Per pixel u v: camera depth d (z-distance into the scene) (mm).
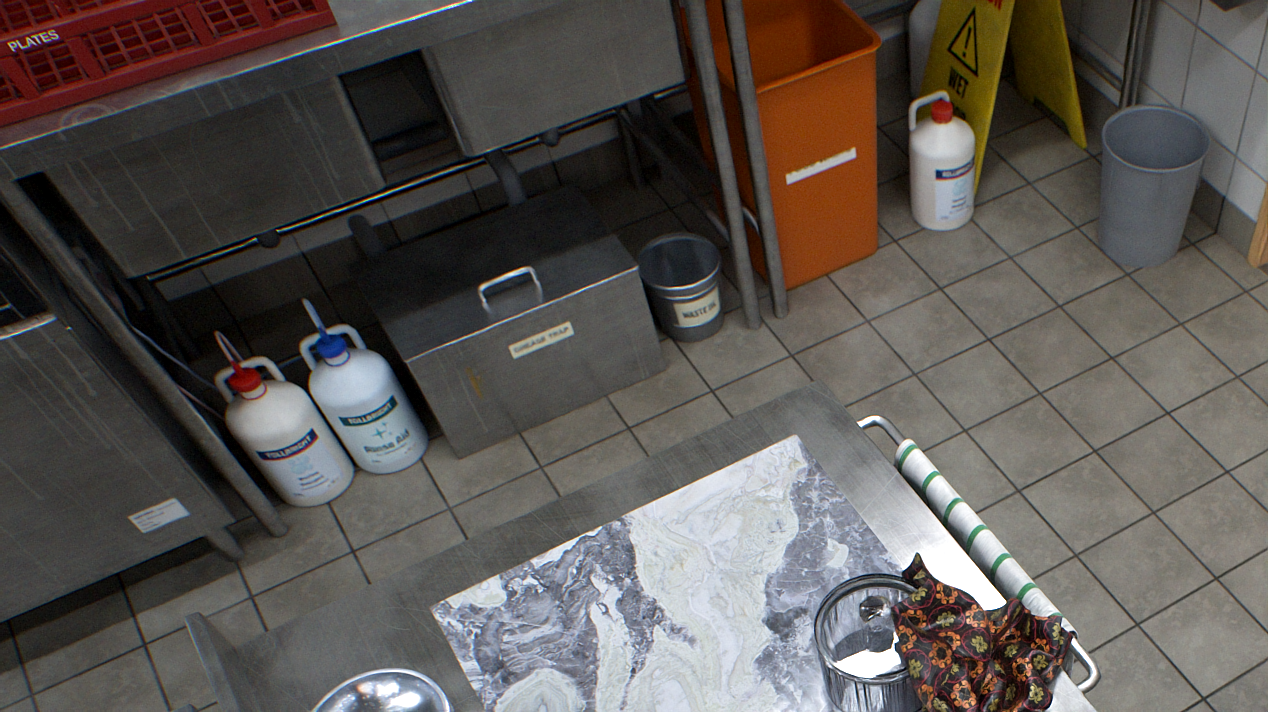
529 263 2292
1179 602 2242
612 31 1966
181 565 2246
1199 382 2539
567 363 2367
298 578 2236
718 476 1277
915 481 1334
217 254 2391
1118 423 2474
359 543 2280
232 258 2483
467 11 1744
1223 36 2473
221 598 2209
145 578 2230
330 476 2292
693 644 1166
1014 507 2354
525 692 1135
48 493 1891
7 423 1776
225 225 1845
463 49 1852
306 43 1672
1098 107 2932
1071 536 2319
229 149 1767
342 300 2623
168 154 1725
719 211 2698
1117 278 2703
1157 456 2429
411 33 1723
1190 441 2452
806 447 1301
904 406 2488
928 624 1064
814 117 2342
